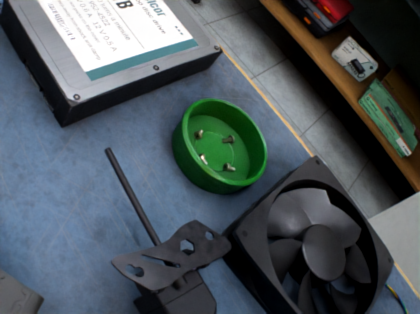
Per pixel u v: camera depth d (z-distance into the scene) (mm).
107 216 248
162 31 312
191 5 1732
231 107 319
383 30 1955
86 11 281
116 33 286
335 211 338
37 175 235
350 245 317
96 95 254
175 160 295
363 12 1975
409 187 1987
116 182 262
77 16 275
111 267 234
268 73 1776
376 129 1570
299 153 369
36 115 253
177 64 303
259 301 272
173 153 297
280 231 300
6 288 159
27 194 227
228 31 1775
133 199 222
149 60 290
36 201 228
